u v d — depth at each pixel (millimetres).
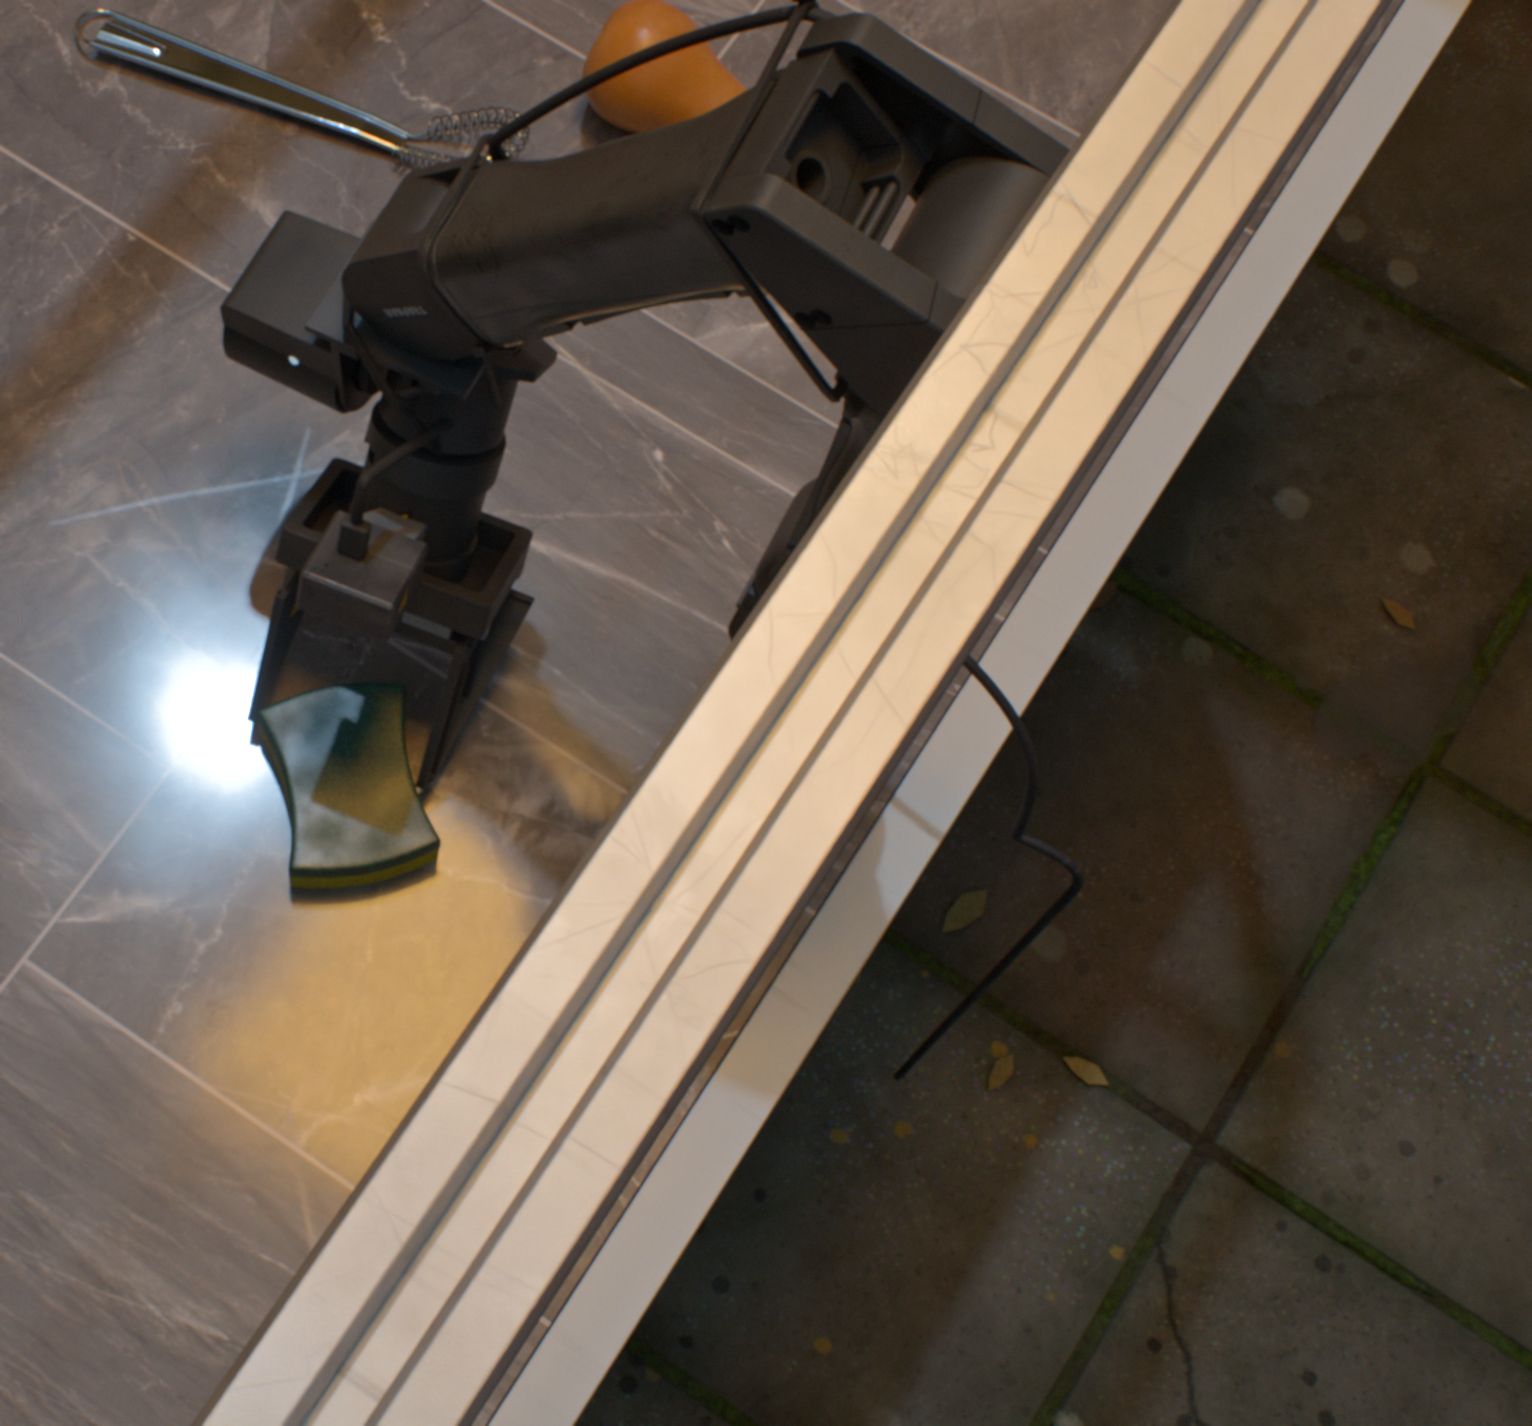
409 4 1308
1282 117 398
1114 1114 1977
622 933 344
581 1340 1057
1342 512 2187
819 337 808
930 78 794
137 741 1148
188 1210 1068
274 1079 1091
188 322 1231
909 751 1161
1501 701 2124
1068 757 2090
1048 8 1323
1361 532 2180
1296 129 398
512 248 895
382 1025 1102
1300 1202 1954
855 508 369
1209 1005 2014
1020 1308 1917
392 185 1266
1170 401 1239
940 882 2045
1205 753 2097
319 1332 321
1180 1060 1996
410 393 1011
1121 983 2018
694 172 811
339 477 1127
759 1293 1914
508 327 933
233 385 1219
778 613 362
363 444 1210
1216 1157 1968
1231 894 2050
